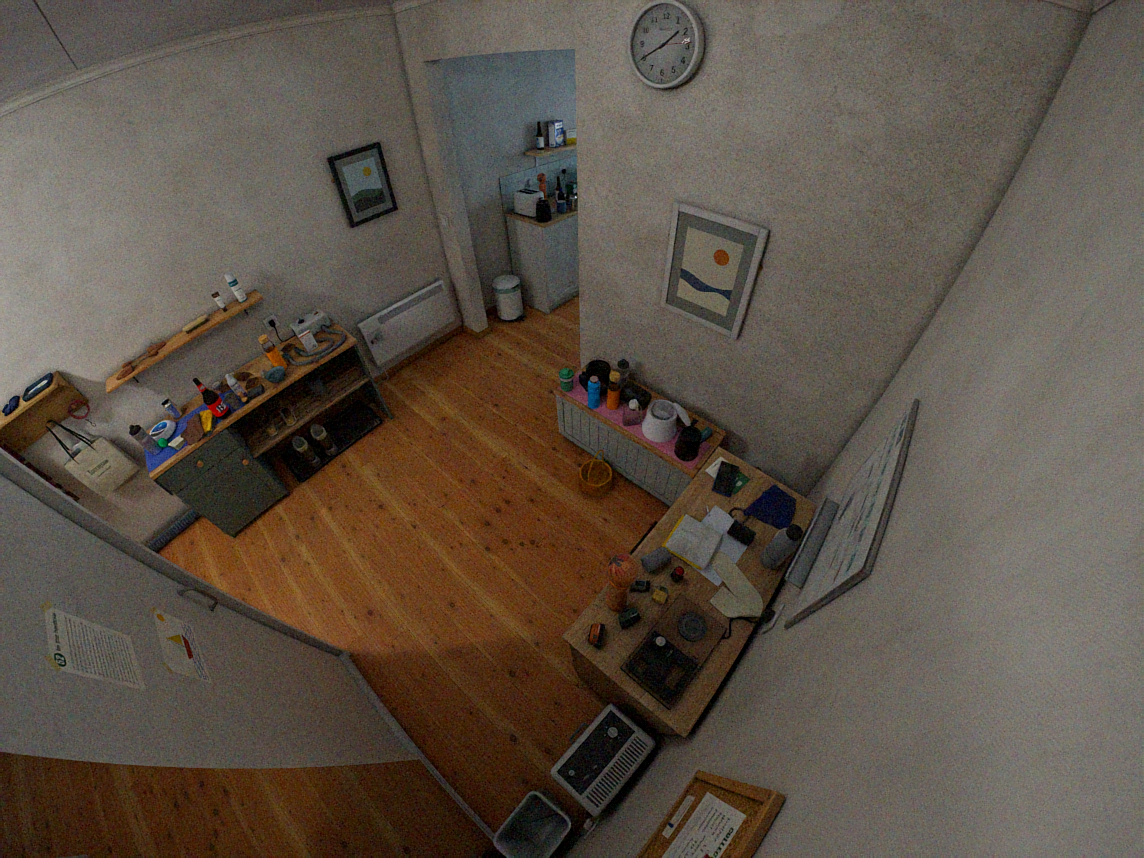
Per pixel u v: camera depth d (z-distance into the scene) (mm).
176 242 1569
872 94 882
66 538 592
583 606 2002
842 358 1482
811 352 1565
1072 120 458
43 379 1278
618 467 2442
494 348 3367
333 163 1977
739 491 1446
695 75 1163
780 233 1353
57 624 447
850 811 264
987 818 149
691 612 1148
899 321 1241
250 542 2187
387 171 2256
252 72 1412
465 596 2031
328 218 2159
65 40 578
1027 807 132
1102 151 333
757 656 951
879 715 327
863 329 1353
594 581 2088
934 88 768
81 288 1298
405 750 1467
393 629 1904
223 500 2020
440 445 2690
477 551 2198
